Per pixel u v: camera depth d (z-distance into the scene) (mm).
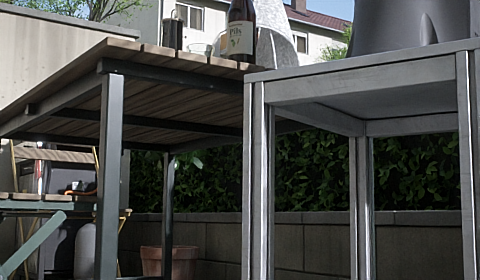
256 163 964
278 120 1827
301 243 2439
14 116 1819
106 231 1100
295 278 2452
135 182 4304
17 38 3978
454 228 1832
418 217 1938
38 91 1457
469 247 757
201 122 1882
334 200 2682
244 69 1228
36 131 2125
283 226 2549
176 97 1506
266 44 1600
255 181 961
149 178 4165
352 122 1273
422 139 2290
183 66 1203
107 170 1113
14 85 3935
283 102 964
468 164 770
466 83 784
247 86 993
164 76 1206
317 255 2350
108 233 1101
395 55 846
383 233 2071
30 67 4007
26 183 3604
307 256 2400
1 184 3823
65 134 2201
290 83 946
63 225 3349
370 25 1033
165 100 1546
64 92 1393
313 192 2749
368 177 1331
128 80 1344
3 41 3925
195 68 1232
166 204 2416
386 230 2061
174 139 2284
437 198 2181
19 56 3973
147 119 1792
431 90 1030
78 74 1281
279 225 2573
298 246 2453
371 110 1219
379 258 2077
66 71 1261
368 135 1320
